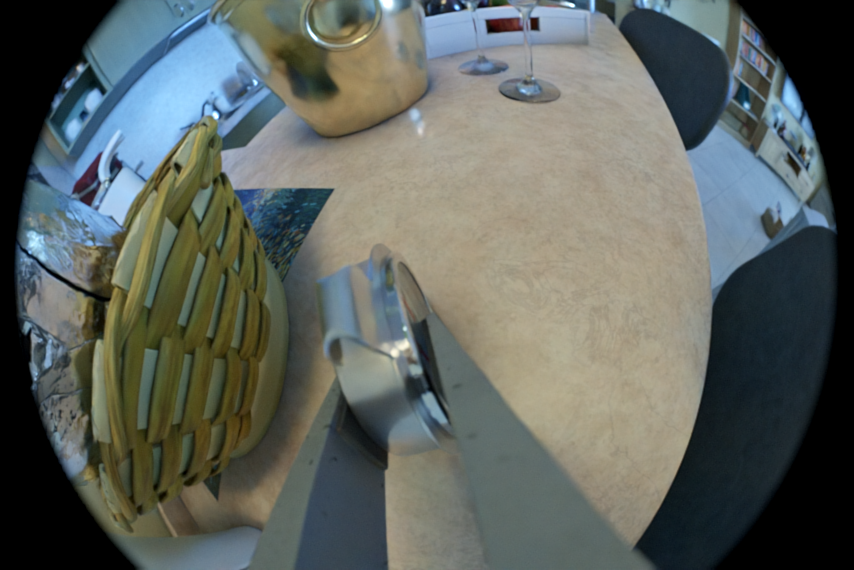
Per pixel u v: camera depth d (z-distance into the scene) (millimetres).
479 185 160
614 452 77
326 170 214
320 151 235
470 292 131
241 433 90
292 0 84
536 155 161
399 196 173
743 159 845
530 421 97
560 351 107
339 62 148
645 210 122
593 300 112
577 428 89
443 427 53
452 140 187
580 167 148
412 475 97
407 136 204
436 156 183
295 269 169
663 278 103
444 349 52
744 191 777
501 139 176
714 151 989
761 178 701
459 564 68
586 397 94
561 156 155
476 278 133
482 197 155
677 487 106
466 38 269
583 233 128
